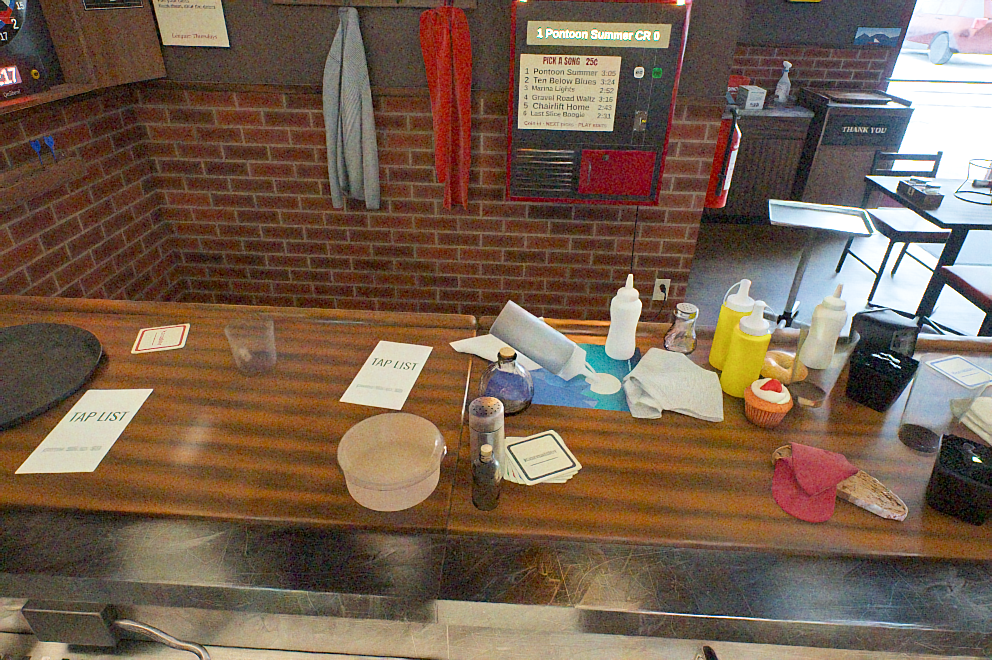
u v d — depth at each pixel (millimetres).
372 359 1138
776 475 884
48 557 760
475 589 732
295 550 776
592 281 2849
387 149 2580
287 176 2666
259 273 2926
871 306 3615
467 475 881
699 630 709
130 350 1152
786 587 742
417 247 2808
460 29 2254
